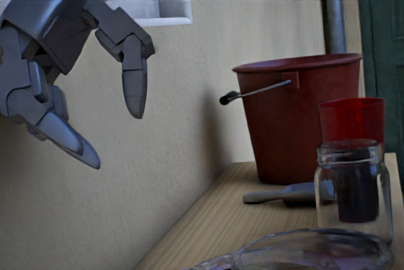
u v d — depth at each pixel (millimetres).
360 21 3814
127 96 461
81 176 639
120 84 752
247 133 1441
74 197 621
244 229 841
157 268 735
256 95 1027
